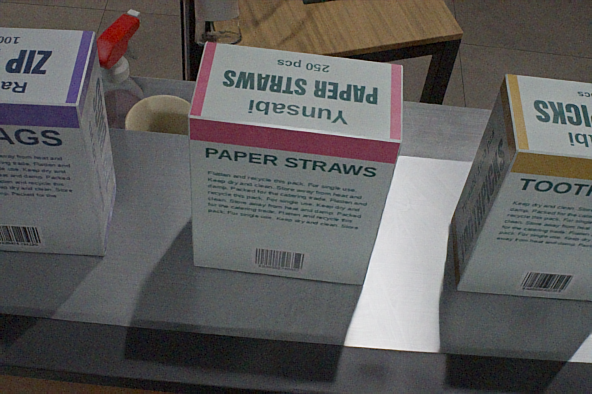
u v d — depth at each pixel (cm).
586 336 61.5
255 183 54.1
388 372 56.8
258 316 60.3
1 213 58.0
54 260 61.7
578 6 297.9
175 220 65.0
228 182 54.2
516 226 56.2
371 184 53.1
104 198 60.8
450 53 161.0
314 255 60.0
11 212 57.9
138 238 63.6
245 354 56.7
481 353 59.9
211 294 61.1
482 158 58.6
